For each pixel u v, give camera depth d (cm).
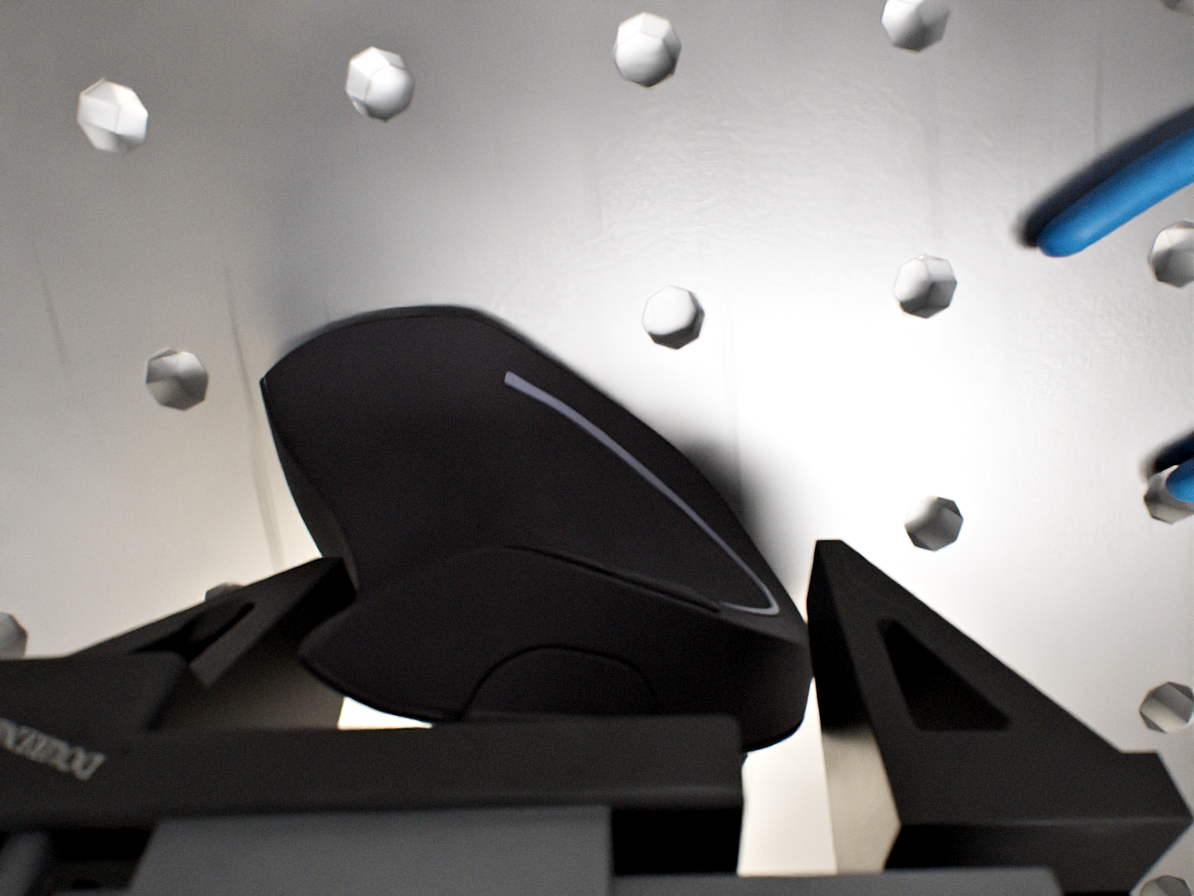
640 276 16.0
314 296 16.0
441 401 15.0
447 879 6.6
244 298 16.0
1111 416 16.7
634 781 6.9
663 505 15.2
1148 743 18.3
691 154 15.5
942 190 15.7
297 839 6.9
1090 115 15.4
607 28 15.0
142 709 7.7
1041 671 17.9
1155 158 14.6
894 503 17.0
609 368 16.3
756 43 15.1
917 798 9.1
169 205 15.6
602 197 15.6
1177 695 18.7
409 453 14.7
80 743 7.5
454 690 9.9
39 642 17.4
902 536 17.2
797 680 13.8
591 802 6.9
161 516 16.9
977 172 15.6
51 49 14.9
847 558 12.1
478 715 9.9
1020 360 16.4
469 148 15.4
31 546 17.0
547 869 6.6
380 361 15.1
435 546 13.1
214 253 15.8
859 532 17.2
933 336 16.3
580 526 13.7
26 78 15.0
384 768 7.1
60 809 7.0
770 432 16.7
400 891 6.5
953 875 6.9
